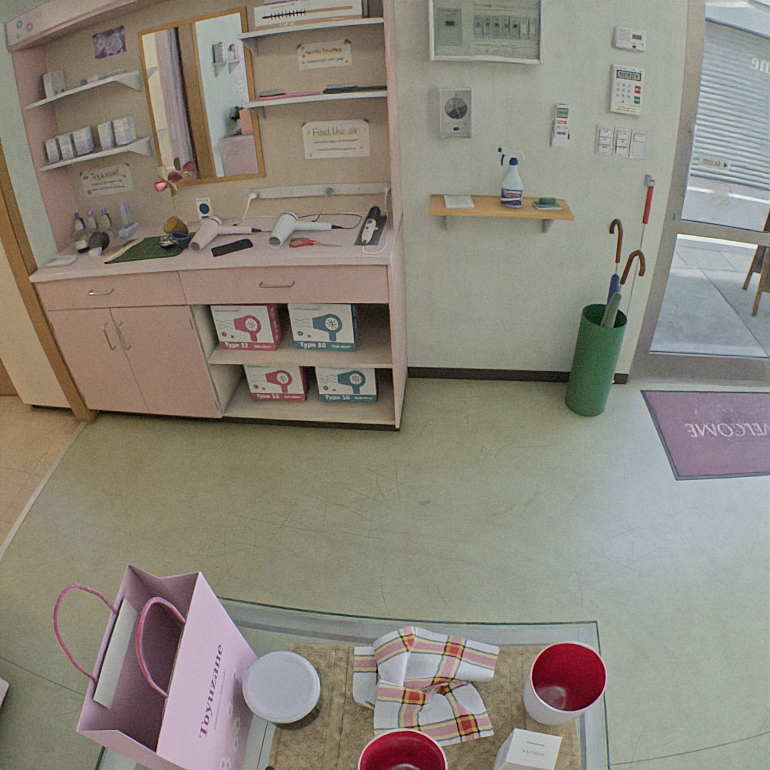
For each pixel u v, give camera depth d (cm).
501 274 212.6
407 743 42.9
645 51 146.2
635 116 162.9
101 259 183.6
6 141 151.9
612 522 175.9
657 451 202.4
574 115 167.1
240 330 200.6
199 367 202.8
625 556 163.5
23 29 130.0
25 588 153.7
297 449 214.9
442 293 221.4
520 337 230.9
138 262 176.1
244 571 167.0
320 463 208.1
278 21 140.2
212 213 199.1
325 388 219.5
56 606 31.1
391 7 141.6
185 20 151.8
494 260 209.0
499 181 187.7
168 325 191.0
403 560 169.9
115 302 186.4
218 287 178.2
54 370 212.8
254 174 192.0
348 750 46.7
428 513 185.8
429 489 195.0
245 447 216.7
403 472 202.6
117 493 195.3
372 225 176.8
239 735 46.0
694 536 165.9
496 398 236.0
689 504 178.1
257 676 47.7
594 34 146.2
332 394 221.3
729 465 190.9
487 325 228.9
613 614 146.1
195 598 41.2
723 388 232.8
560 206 177.5
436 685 50.7
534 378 243.3
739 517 169.3
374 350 202.2
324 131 180.2
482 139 178.1
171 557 170.9
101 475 203.5
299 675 48.0
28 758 100.2
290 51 161.0
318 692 46.7
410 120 176.5
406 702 48.5
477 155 182.3
